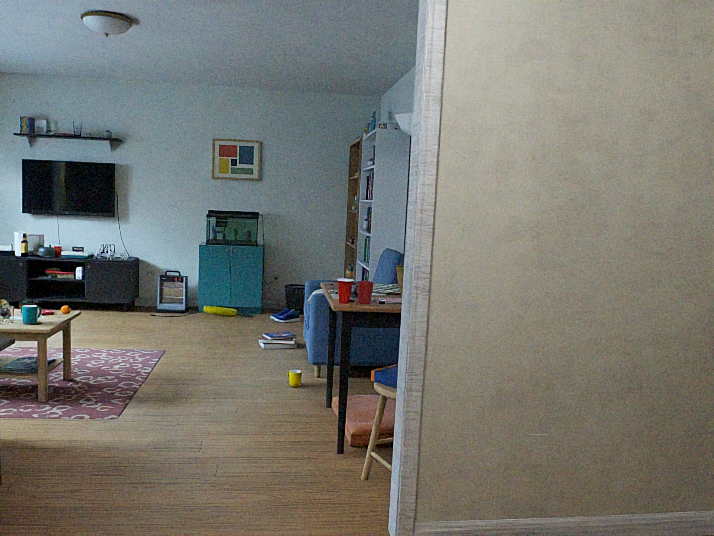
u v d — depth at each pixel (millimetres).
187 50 4780
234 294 6178
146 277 6370
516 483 2169
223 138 6337
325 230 6594
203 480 2565
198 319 5869
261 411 3440
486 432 2129
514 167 2029
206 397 3626
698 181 2125
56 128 6104
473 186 2018
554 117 2027
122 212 6289
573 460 2189
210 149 6333
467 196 2019
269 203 6480
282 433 3133
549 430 2161
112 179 6144
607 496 2226
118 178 6244
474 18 1952
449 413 2102
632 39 2031
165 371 4107
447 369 2082
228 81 6027
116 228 6300
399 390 2144
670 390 2209
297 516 2314
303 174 6492
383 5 3460
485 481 2152
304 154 6468
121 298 5952
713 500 2293
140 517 2239
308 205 6538
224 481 2567
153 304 6430
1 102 6003
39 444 2821
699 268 2166
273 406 3533
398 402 2153
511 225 2051
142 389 3706
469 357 2087
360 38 4197
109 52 4951
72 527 2140
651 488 2248
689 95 2082
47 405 3324
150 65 5408
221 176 6367
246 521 2257
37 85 6030
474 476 2144
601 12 2005
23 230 6178
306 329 4632
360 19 3753
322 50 4591
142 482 2514
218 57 4983
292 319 5960
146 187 6292
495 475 2154
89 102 6117
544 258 2081
